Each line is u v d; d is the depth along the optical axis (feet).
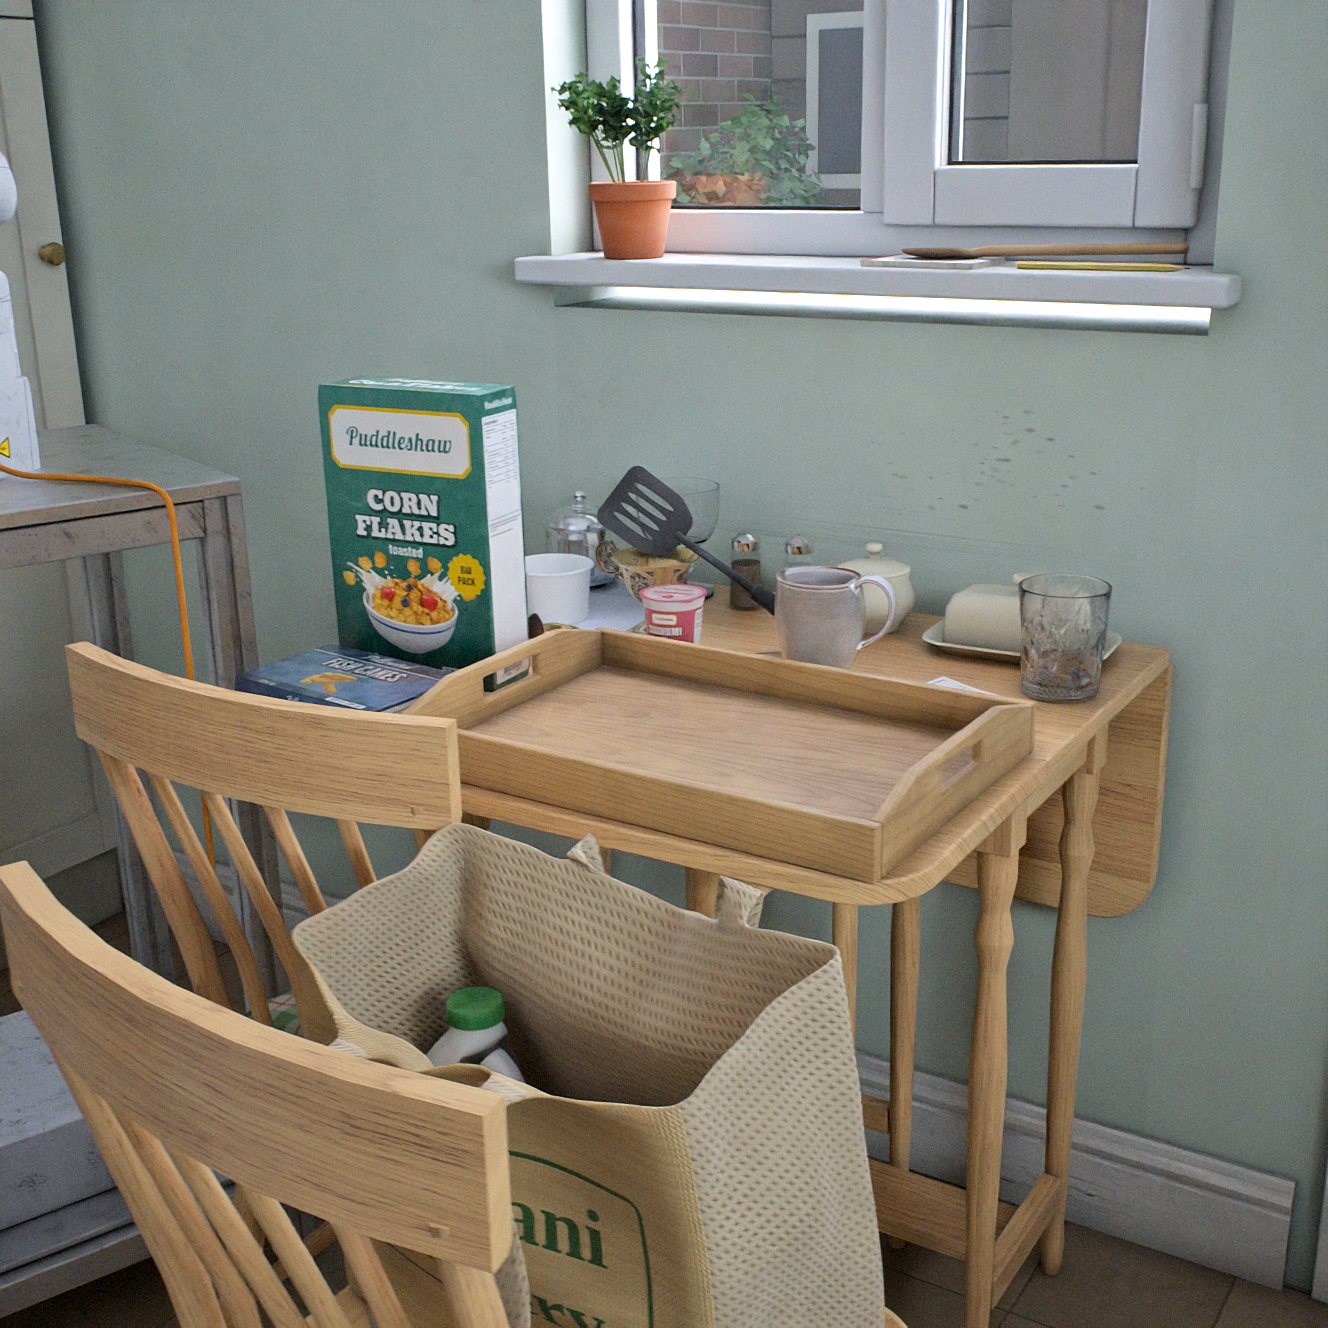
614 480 6.839
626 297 7.068
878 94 6.081
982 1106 5.267
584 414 6.830
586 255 6.691
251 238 7.557
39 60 7.981
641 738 4.800
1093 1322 6.005
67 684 8.588
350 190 7.172
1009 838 4.947
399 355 7.275
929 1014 6.719
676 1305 3.099
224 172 7.536
